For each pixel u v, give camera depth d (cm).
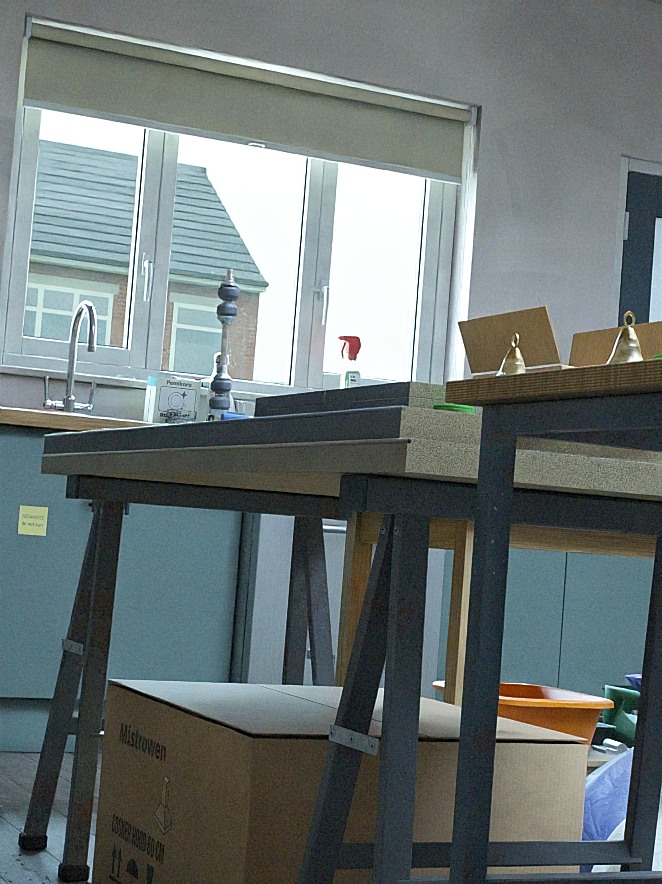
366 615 205.7
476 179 571.3
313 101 551.9
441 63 565.9
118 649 453.9
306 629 336.1
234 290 259.7
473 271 569.6
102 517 310.8
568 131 586.9
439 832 237.1
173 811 250.6
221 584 466.9
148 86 527.6
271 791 226.3
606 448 201.3
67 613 448.1
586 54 590.7
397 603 199.1
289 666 336.0
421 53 562.7
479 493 178.4
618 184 595.4
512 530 314.7
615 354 156.9
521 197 578.3
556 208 584.2
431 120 570.7
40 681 444.6
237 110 540.3
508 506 177.4
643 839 228.5
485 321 249.4
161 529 459.7
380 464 191.7
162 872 252.4
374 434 195.2
